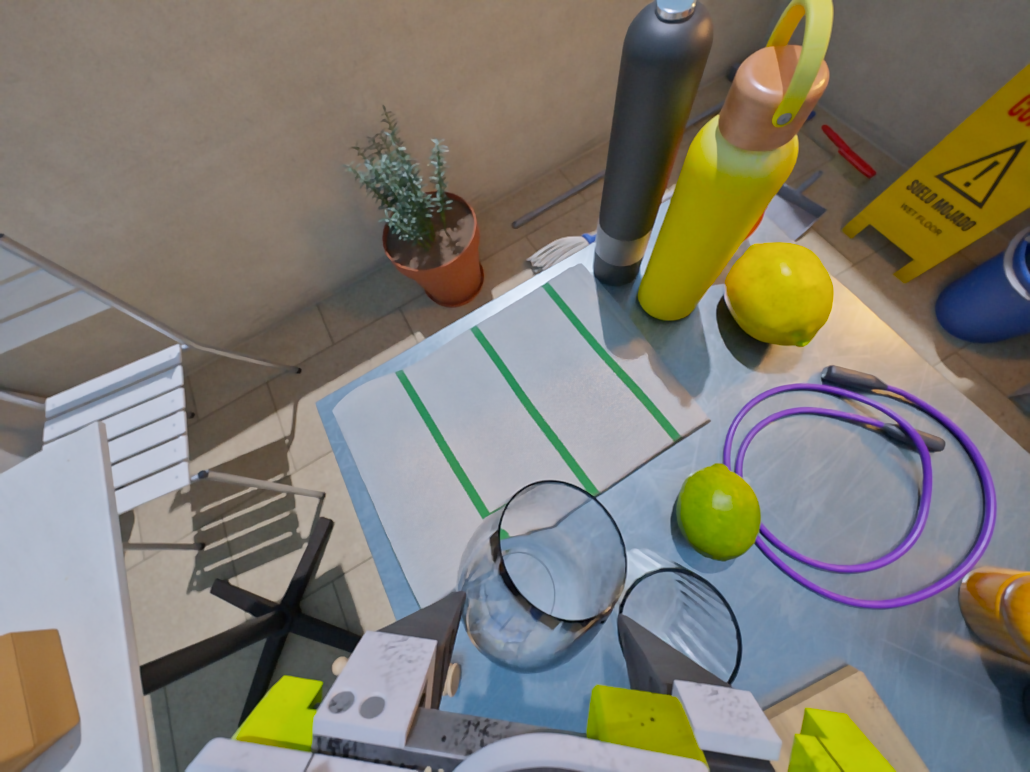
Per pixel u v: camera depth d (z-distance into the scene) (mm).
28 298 758
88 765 424
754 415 321
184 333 1311
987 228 1015
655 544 299
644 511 308
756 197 207
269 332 1489
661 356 348
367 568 1154
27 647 441
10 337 807
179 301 1203
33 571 508
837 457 302
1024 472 283
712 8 1310
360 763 80
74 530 520
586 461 323
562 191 1528
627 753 76
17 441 1102
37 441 1147
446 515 309
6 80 683
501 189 1505
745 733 94
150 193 931
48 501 540
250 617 1152
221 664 1120
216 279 1206
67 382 1238
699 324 354
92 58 712
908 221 1148
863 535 283
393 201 1076
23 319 787
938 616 262
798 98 160
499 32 1030
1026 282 927
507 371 357
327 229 1259
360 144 1088
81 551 509
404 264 1161
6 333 797
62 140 780
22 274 935
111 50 716
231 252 1158
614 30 1194
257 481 991
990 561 268
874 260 1263
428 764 84
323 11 819
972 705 245
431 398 354
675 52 182
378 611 1111
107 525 516
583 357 352
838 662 261
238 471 1314
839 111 1449
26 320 790
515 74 1149
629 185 258
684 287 297
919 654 257
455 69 1051
